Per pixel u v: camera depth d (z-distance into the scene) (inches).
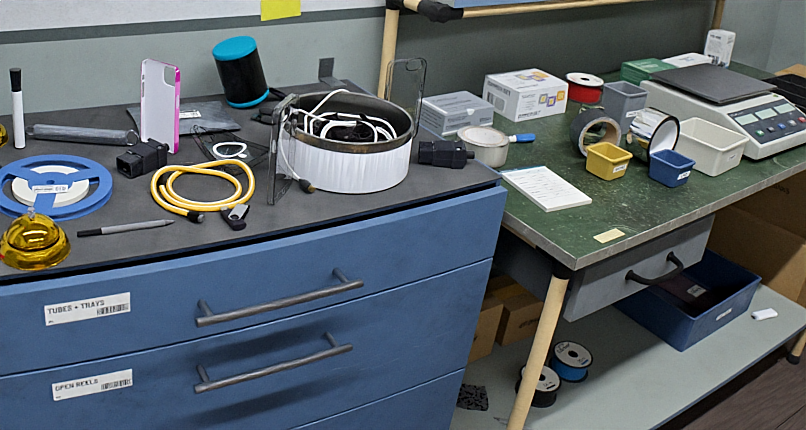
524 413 40.41
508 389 55.97
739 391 61.03
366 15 56.30
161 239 32.07
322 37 55.20
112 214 34.16
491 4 50.06
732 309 61.30
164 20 49.87
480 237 38.80
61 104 48.49
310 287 34.56
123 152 41.38
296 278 34.03
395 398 40.05
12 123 44.79
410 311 38.15
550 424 51.39
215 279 32.13
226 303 32.77
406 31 58.30
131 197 35.99
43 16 46.53
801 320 61.15
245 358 34.24
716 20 74.79
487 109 54.46
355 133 39.90
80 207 33.81
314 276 34.46
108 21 48.33
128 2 48.54
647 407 52.10
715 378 54.56
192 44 51.13
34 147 41.40
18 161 38.43
